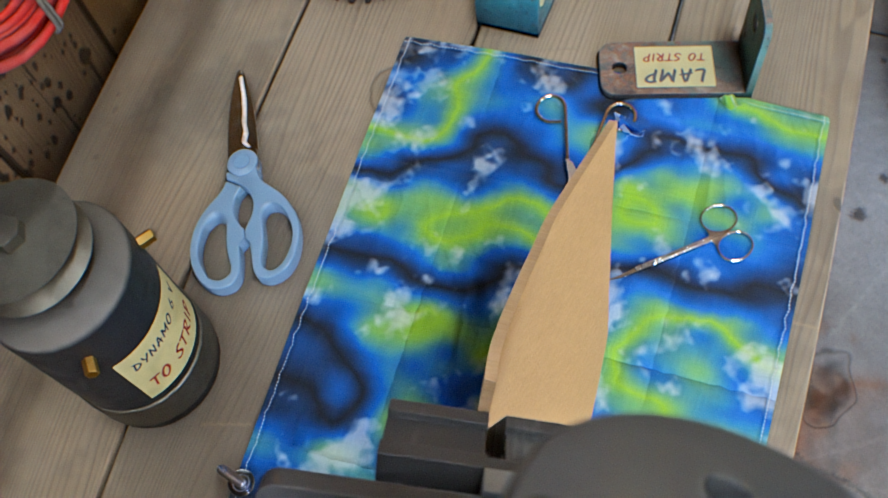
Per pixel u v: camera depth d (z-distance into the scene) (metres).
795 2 0.621
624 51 0.618
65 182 0.658
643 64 0.612
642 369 0.561
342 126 0.638
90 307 0.447
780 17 0.619
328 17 0.667
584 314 0.419
